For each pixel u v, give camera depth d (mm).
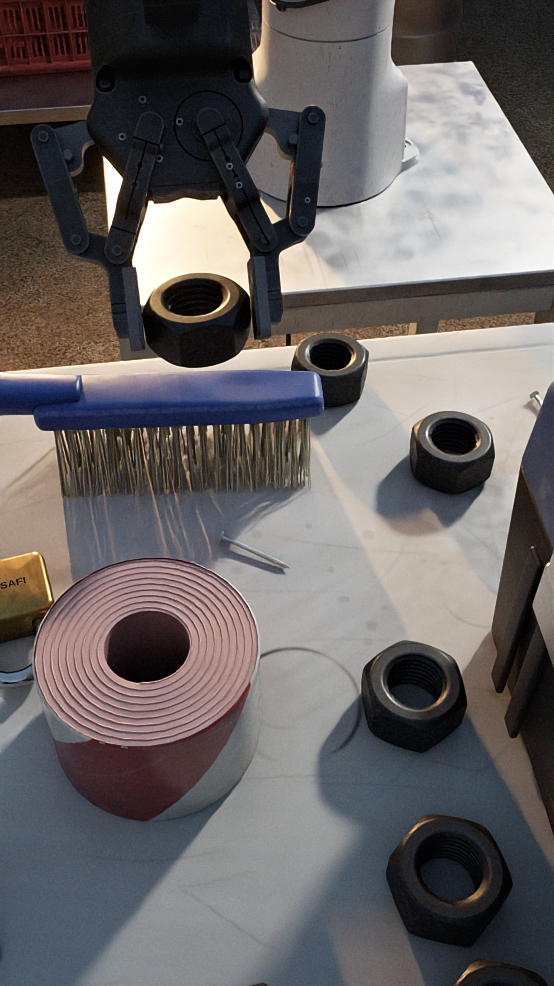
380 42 835
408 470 614
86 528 582
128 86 462
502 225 891
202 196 480
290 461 593
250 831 462
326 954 427
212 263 850
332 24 804
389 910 439
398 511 592
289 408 569
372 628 537
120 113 462
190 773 438
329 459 620
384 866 452
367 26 814
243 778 480
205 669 438
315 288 828
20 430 635
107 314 1893
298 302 833
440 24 2034
